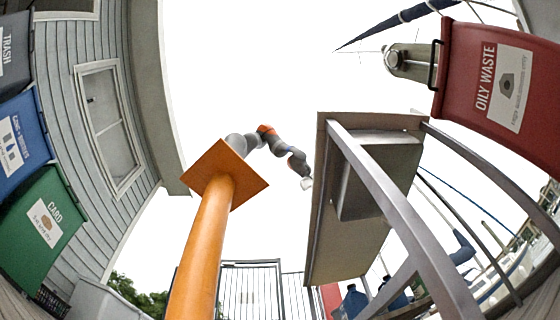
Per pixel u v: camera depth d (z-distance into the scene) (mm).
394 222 308
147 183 2671
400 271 278
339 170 822
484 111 287
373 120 771
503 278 270
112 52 1602
